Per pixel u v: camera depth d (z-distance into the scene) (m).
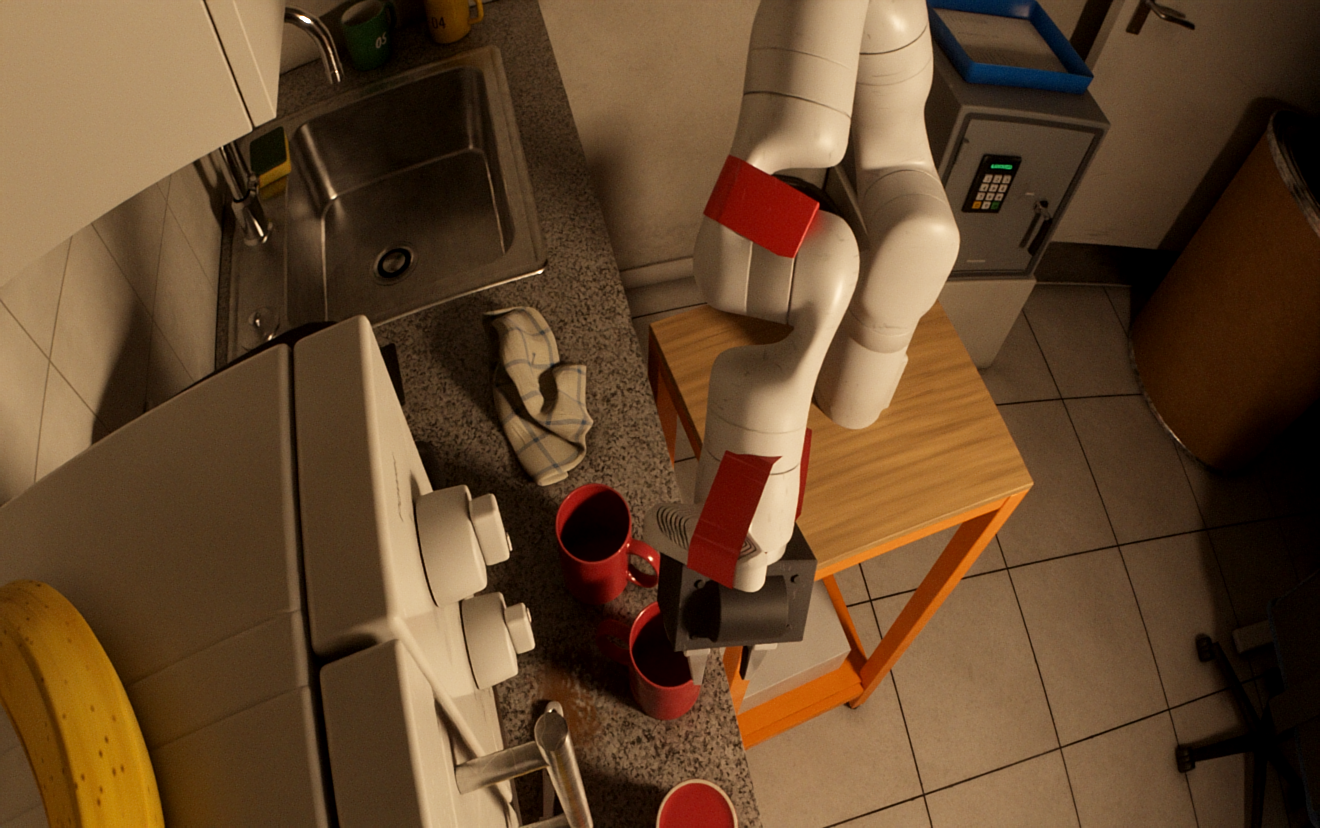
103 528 0.234
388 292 1.159
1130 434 2.016
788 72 0.366
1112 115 1.400
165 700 0.227
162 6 0.290
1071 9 1.226
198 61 0.341
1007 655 1.891
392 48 1.044
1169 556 1.965
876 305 0.737
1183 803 1.866
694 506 0.546
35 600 0.200
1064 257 1.945
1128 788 1.863
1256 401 1.683
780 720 1.700
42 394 0.506
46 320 0.504
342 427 0.244
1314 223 1.164
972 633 1.894
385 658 0.233
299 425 0.244
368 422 0.244
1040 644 1.901
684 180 1.674
